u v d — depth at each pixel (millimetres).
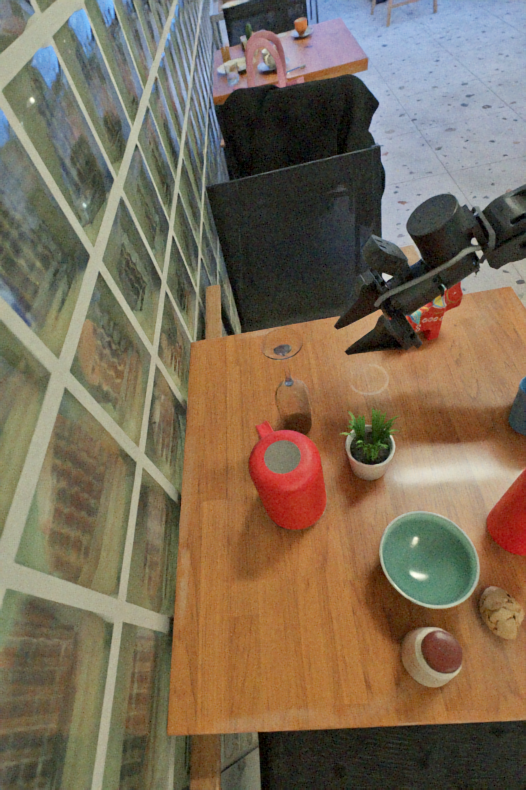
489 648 488
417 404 698
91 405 474
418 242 495
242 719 494
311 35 2001
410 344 526
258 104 1360
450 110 2820
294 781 681
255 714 495
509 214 476
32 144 436
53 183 466
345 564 573
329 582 564
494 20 3622
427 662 410
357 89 1319
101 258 558
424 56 3460
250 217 1143
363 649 511
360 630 524
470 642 495
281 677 511
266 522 630
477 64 3164
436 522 530
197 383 825
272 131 1426
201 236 1275
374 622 526
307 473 502
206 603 579
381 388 731
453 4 4084
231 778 751
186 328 936
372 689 487
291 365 804
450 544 528
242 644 541
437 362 740
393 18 4197
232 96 1382
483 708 458
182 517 662
